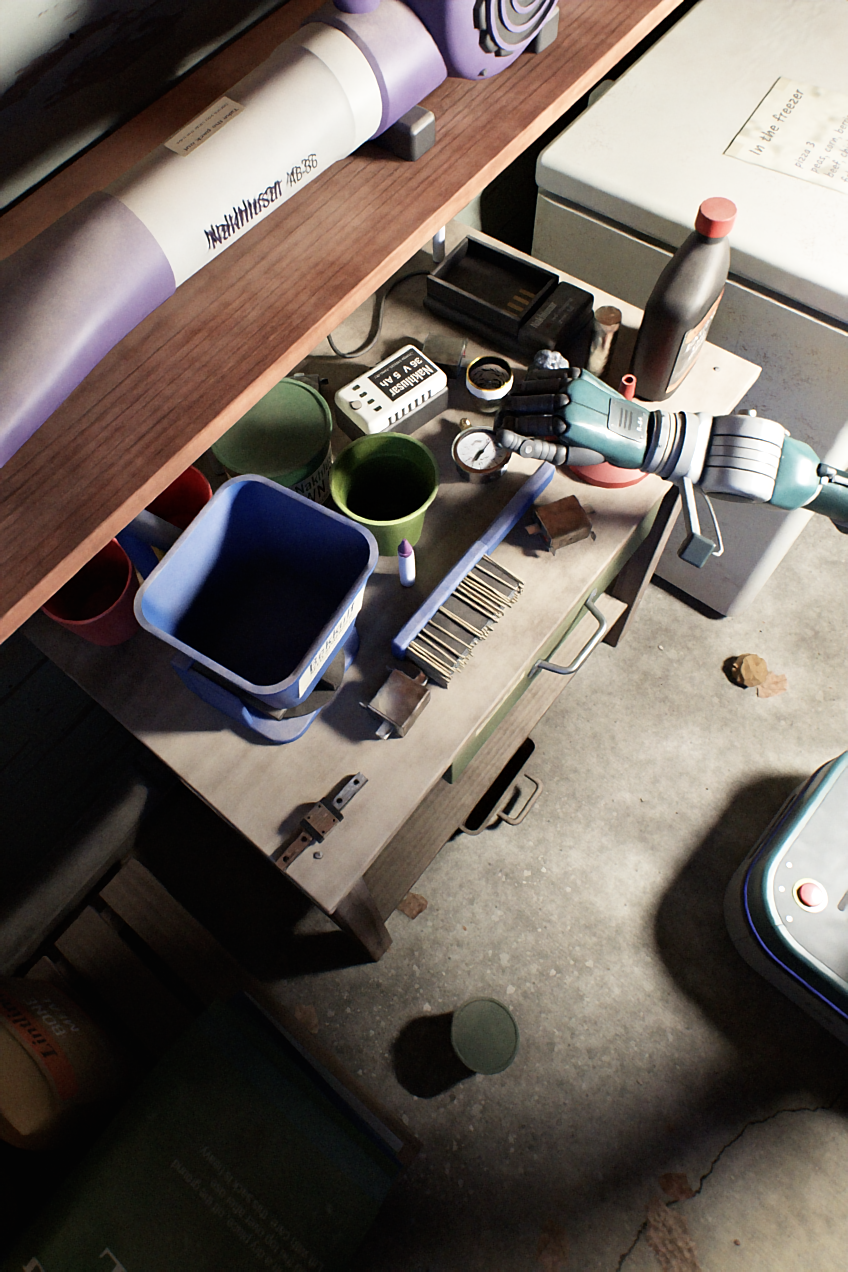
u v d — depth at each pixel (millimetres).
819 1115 1383
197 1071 1173
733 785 1636
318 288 670
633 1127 1399
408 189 713
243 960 1572
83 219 579
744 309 1194
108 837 1587
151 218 589
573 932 1542
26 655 1119
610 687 1748
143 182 594
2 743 1179
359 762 908
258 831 884
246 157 615
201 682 875
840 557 1835
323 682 925
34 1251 1091
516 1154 1397
